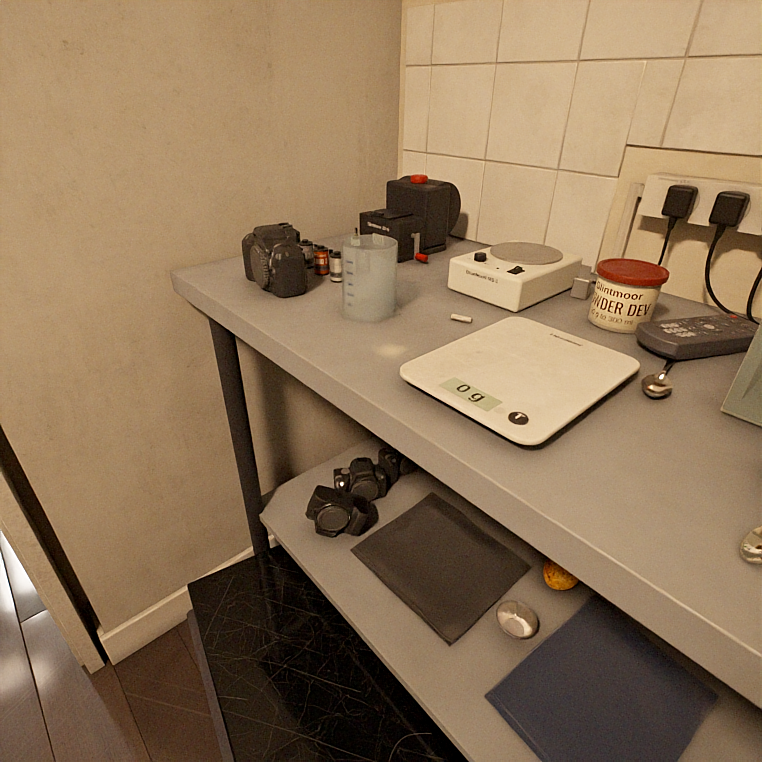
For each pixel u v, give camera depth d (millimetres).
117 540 978
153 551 1049
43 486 835
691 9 607
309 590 994
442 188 855
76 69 645
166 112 735
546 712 739
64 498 869
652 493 373
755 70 582
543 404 445
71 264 731
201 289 737
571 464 401
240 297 710
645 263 630
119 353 832
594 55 706
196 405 976
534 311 677
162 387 911
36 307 723
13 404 754
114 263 770
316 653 883
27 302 713
